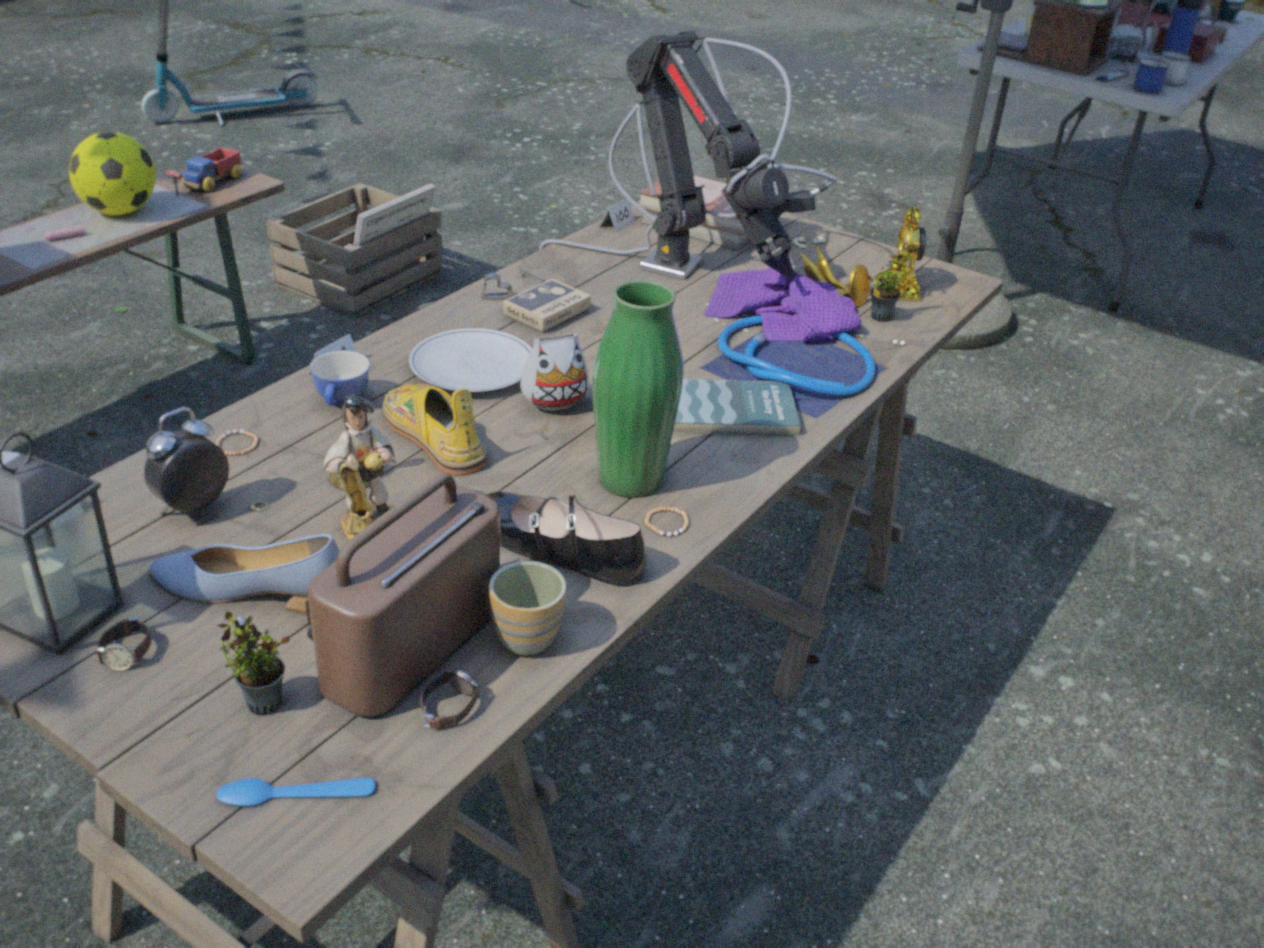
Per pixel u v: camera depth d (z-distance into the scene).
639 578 1.529
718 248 2.388
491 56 5.906
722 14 6.862
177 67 5.497
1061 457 3.216
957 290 2.298
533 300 2.087
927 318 2.192
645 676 2.443
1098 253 4.368
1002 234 4.453
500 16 6.535
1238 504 3.085
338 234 4.093
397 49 5.914
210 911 1.935
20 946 1.857
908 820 2.179
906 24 6.953
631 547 1.491
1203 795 2.264
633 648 2.509
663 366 1.559
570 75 5.725
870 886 2.056
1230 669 2.562
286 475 1.673
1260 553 2.914
